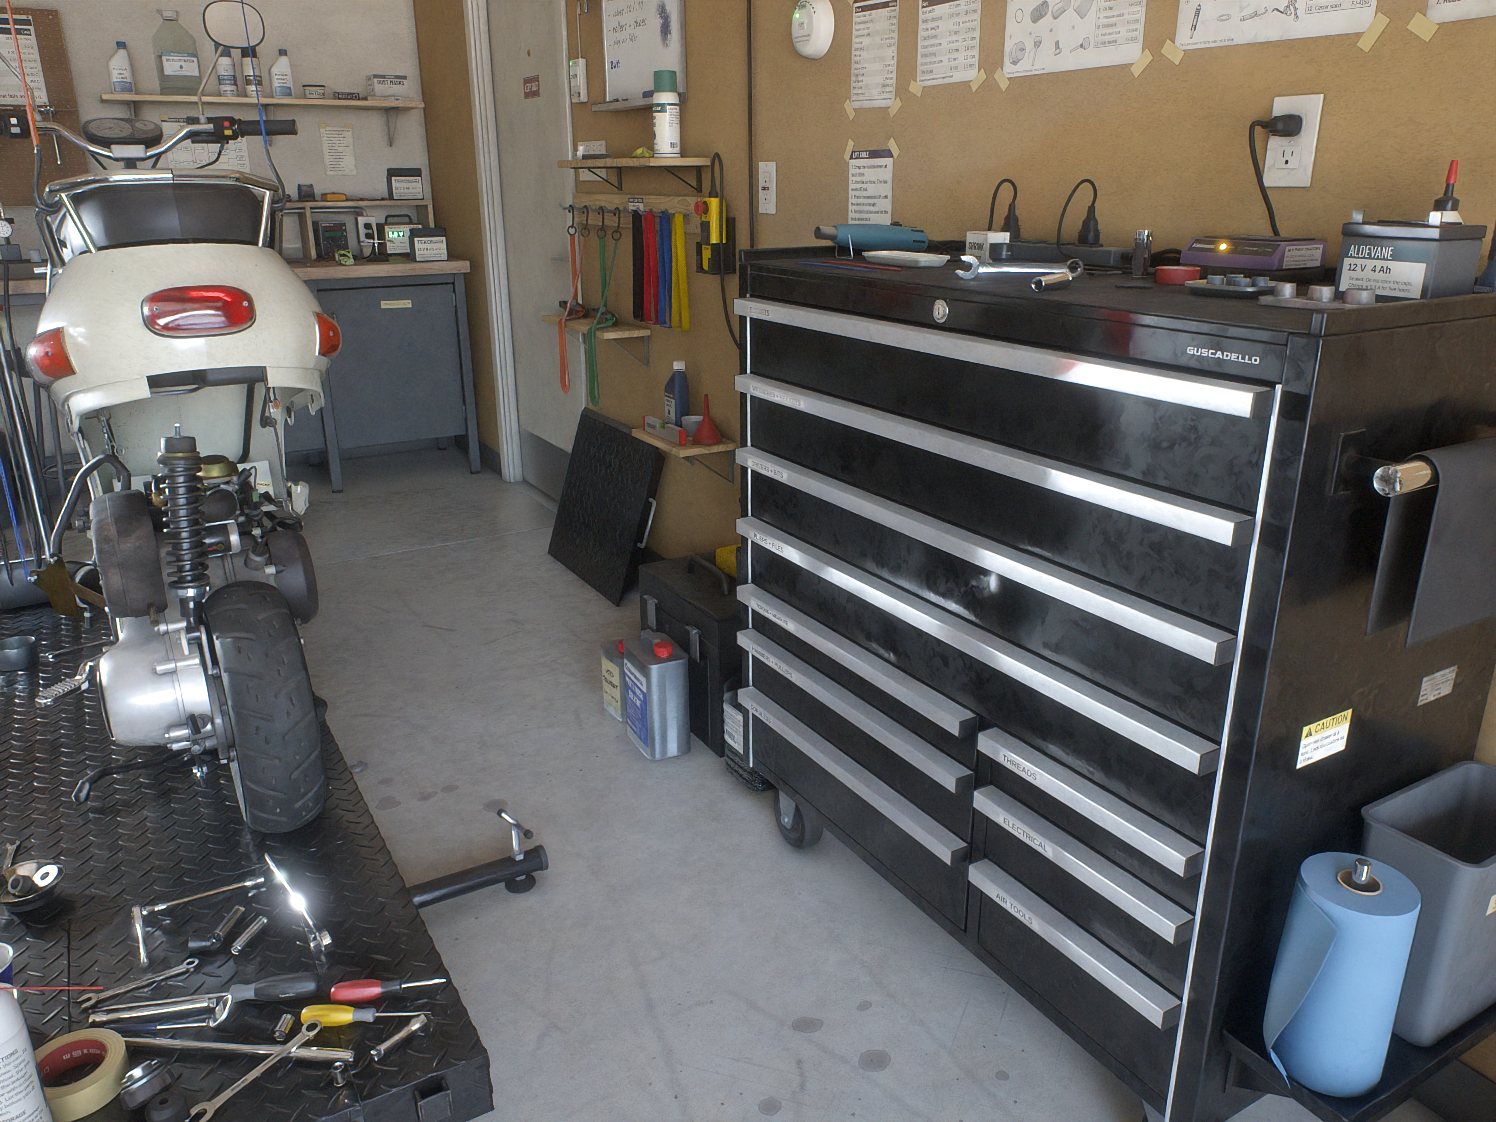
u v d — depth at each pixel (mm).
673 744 2465
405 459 5075
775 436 1817
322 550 3850
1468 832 1359
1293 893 1173
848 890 2010
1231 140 1545
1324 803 1220
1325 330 979
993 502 1388
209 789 1992
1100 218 1765
